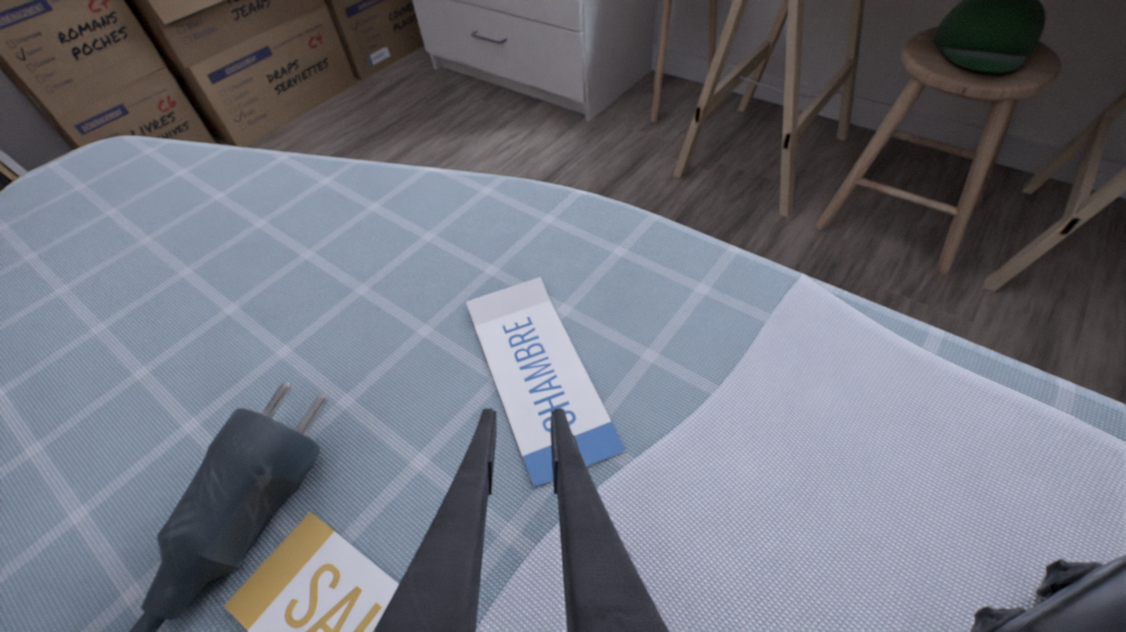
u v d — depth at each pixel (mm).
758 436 222
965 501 200
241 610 194
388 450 232
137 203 361
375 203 341
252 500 200
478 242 311
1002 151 1588
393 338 270
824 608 181
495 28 1894
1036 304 1284
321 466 229
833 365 240
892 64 1624
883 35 1590
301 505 219
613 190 1678
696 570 192
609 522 142
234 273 310
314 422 243
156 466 235
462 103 2084
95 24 1591
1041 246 1187
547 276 289
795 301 265
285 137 2027
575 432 229
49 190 379
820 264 1418
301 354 269
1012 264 1249
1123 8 1263
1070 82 1404
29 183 387
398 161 1869
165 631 193
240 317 288
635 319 266
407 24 2317
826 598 183
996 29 1089
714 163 1724
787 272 279
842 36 1657
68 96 1613
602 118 1940
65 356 280
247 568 205
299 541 208
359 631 187
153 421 250
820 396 231
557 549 200
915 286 1347
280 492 209
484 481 157
